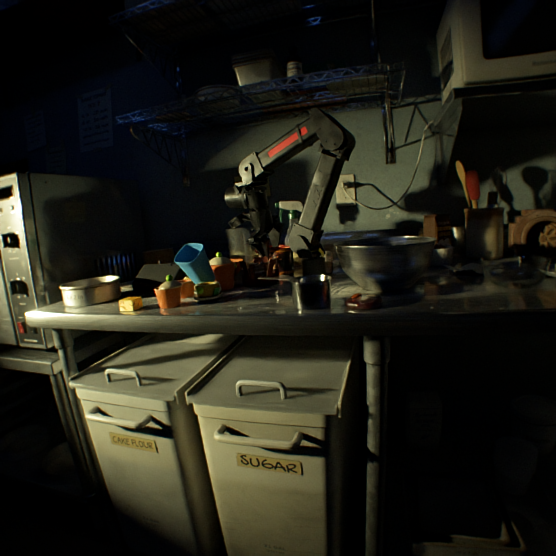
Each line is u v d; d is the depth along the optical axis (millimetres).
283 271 1029
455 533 819
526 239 866
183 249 840
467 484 940
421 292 719
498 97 780
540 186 1127
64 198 1082
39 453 1337
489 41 763
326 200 877
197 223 1512
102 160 1587
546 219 813
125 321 748
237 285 975
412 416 1167
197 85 1395
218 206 1471
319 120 810
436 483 969
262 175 970
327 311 644
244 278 988
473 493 938
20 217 936
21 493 1377
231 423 758
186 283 851
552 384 1234
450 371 1338
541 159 1109
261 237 975
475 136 1157
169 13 1090
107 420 803
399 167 1252
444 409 1372
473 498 922
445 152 1102
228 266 901
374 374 672
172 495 864
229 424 760
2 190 937
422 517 886
